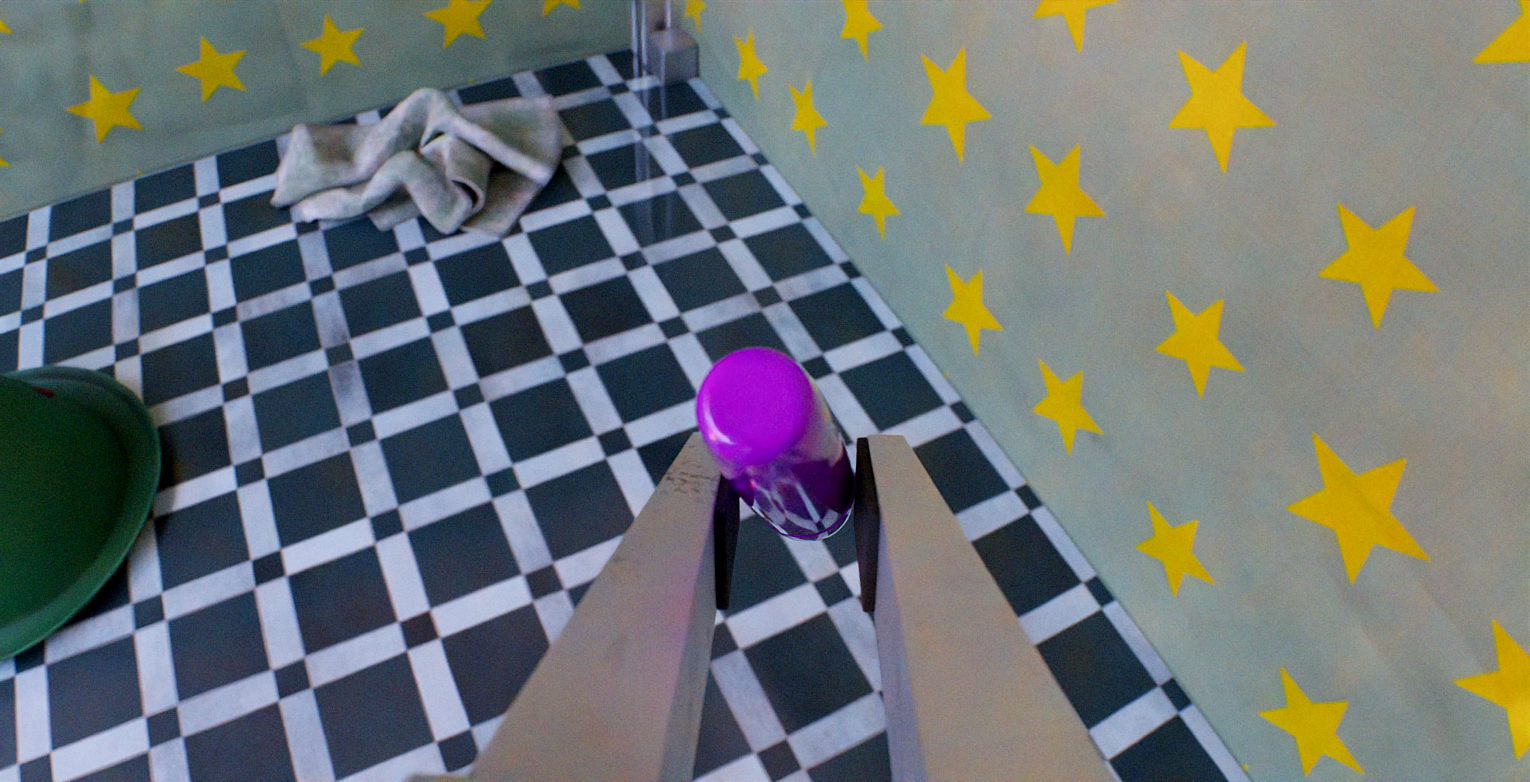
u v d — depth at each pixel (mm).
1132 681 490
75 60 623
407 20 740
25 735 427
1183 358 415
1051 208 466
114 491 512
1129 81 388
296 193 684
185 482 534
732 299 658
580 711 96
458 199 683
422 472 551
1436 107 267
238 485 536
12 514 451
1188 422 425
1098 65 401
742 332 638
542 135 751
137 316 618
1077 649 501
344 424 570
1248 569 416
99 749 428
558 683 101
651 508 143
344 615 489
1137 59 379
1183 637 475
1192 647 470
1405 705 348
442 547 520
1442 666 326
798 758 457
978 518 554
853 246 679
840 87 617
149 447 545
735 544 167
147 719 441
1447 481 305
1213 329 392
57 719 435
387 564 510
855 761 457
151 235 672
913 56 529
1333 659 380
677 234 698
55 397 531
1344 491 351
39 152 657
